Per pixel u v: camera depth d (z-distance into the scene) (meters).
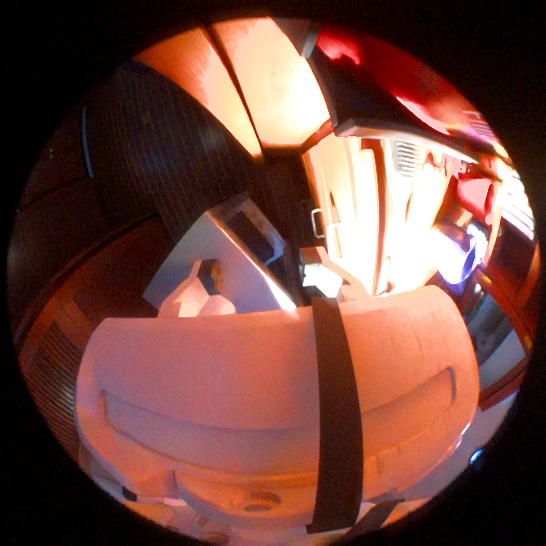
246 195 0.762
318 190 0.430
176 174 0.756
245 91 0.080
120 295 0.564
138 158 0.614
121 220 0.881
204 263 0.088
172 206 0.890
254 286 0.439
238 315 0.054
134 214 0.875
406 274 0.303
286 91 0.092
